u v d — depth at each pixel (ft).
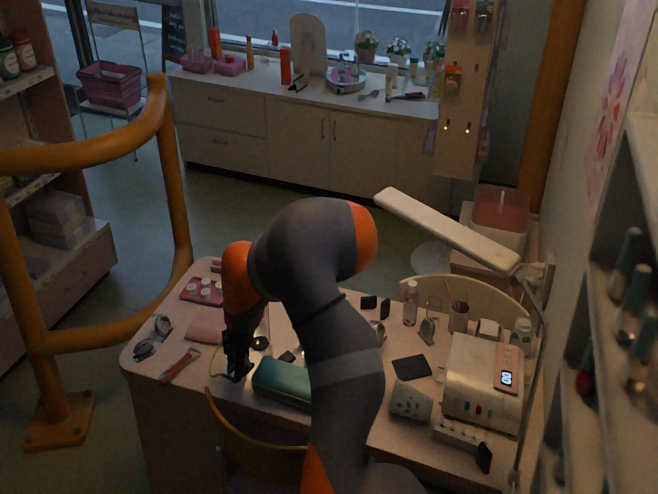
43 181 8.526
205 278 5.935
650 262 2.321
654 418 1.780
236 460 4.630
